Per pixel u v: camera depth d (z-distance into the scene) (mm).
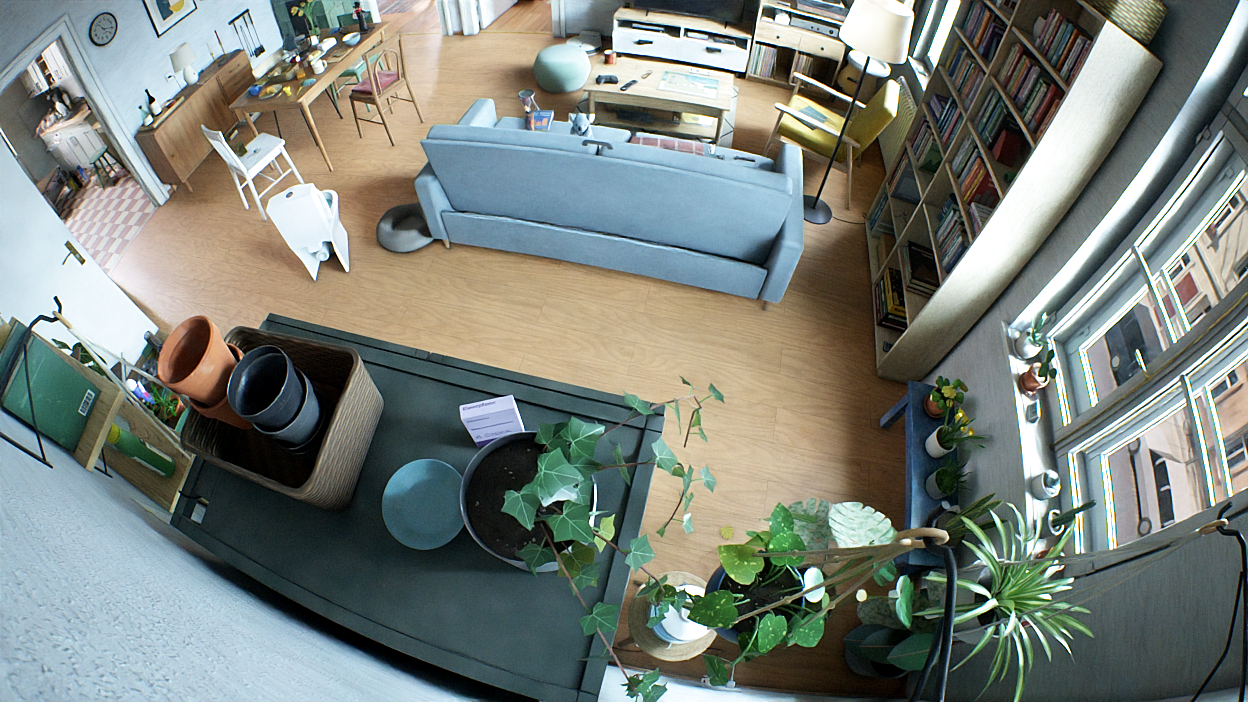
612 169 2137
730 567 700
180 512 574
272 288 2813
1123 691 654
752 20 3855
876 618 1702
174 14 2569
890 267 2635
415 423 673
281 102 2702
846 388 2546
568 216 2583
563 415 685
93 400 695
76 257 1802
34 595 130
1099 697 730
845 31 2040
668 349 2636
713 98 3121
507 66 4104
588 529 427
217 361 474
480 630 544
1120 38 739
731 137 3564
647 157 2091
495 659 527
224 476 614
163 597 308
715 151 2805
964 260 1737
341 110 3842
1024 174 1309
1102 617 857
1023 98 1306
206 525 574
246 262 2932
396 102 3845
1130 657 686
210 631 306
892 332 2626
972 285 1830
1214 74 515
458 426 673
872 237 2989
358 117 3410
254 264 2921
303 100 2777
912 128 2388
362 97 3144
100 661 135
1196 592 545
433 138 2192
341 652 494
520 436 546
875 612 1728
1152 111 819
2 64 1084
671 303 2778
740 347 2652
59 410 597
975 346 2008
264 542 573
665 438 2399
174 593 342
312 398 531
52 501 304
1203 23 466
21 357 497
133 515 569
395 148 3486
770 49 3728
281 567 559
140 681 149
